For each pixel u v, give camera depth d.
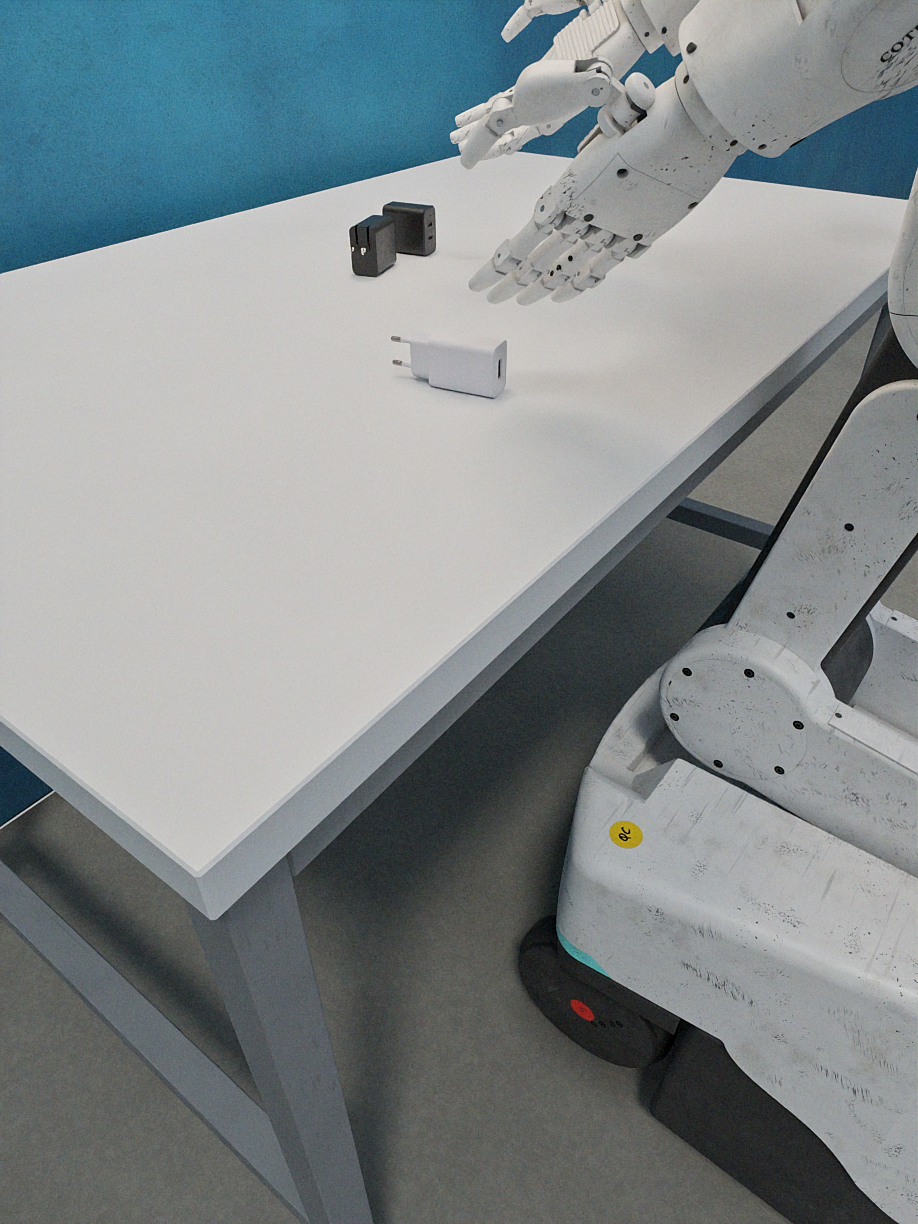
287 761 0.329
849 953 0.647
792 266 0.851
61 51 0.882
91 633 0.393
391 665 0.374
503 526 0.465
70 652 0.382
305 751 0.334
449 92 1.358
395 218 0.874
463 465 0.521
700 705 0.772
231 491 0.498
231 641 0.388
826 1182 0.733
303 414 0.581
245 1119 0.699
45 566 0.437
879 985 0.632
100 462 0.527
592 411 0.582
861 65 0.348
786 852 0.721
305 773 0.324
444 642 0.386
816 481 0.628
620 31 0.656
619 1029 0.866
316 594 0.416
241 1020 0.412
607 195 0.447
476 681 0.437
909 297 0.499
